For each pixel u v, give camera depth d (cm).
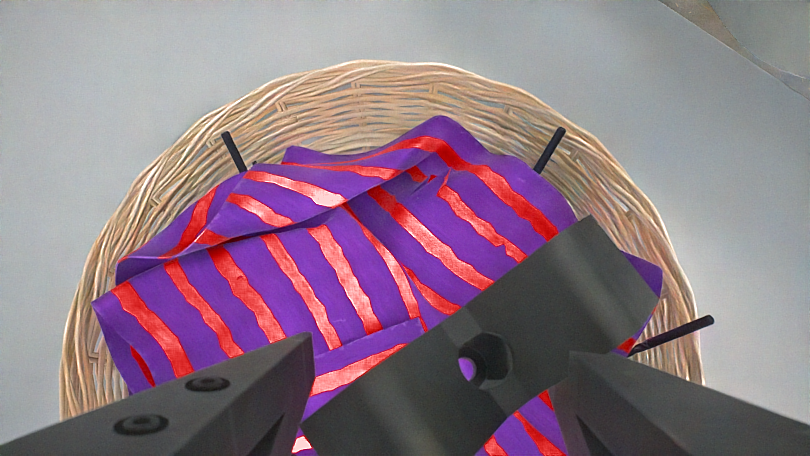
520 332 10.9
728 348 30.9
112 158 34.6
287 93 28.9
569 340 10.5
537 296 10.6
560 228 30.5
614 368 9.5
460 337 11.2
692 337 24.4
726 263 32.0
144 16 37.0
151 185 27.6
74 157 34.6
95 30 36.9
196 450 7.3
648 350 28.4
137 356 28.3
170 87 35.7
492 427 10.5
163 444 6.9
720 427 7.2
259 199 26.7
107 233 26.2
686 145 33.9
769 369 30.5
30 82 36.0
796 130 33.9
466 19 36.4
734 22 35.1
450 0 36.8
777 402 30.1
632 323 10.1
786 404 30.1
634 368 9.4
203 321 28.3
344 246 28.1
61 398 24.4
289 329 28.9
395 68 29.0
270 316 28.8
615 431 8.7
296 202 27.4
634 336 26.5
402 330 28.2
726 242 32.3
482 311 11.2
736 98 34.5
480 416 10.5
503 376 13.1
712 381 30.4
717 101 34.5
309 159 32.5
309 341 11.8
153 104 35.4
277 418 10.2
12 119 35.4
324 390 28.4
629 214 27.8
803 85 112.1
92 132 35.0
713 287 31.7
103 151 34.7
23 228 33.6
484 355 13.2
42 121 35.3
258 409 9.3
